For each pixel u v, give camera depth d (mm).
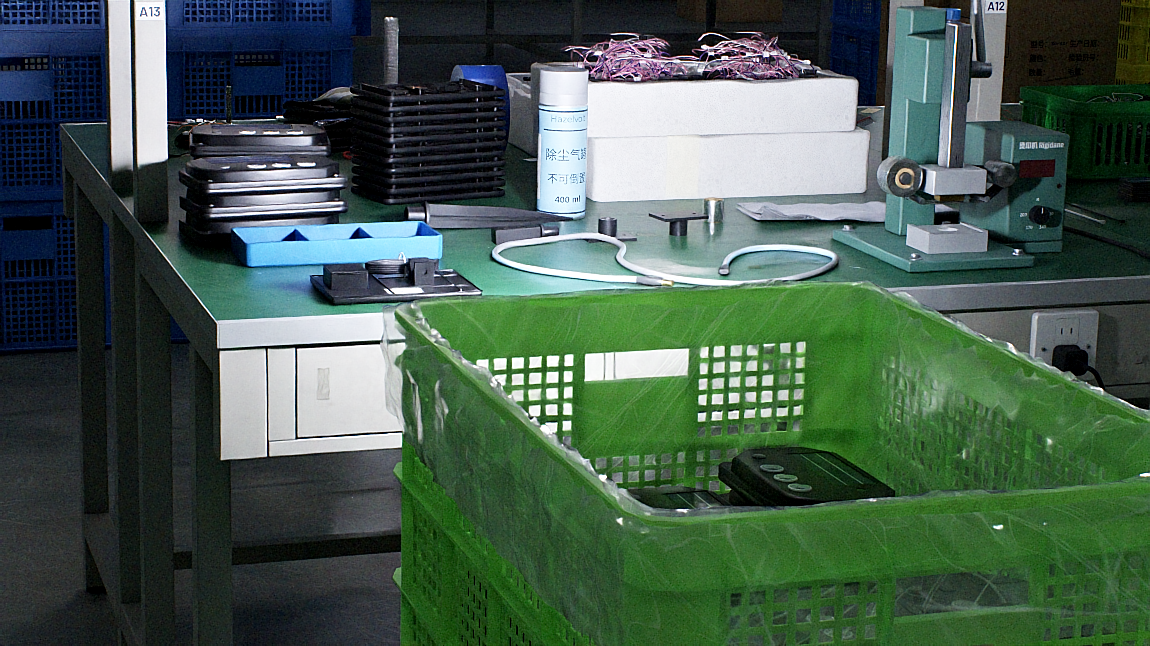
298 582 3865
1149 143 3576
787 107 3252
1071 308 2741
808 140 3268
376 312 2485
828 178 3292
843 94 3274
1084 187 3411
